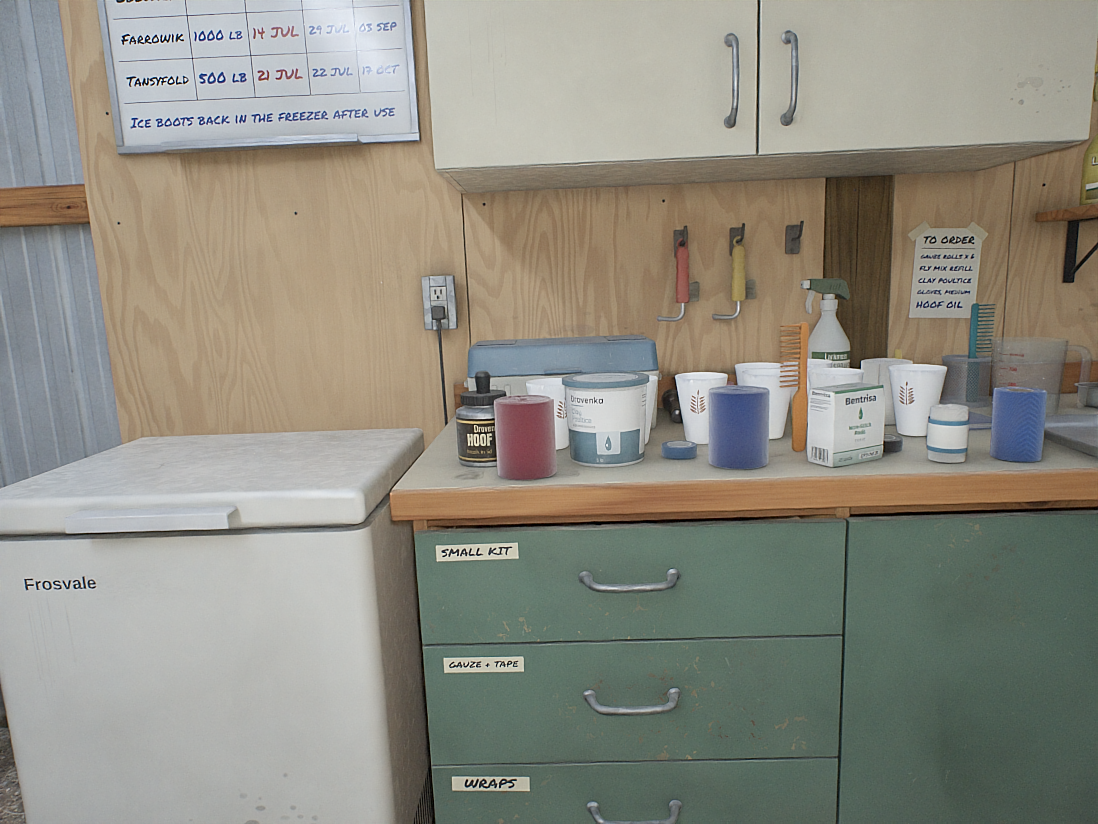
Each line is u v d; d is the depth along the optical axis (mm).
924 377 1169
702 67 1185
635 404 1083
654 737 1087
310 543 1078
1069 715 1066
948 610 1041
